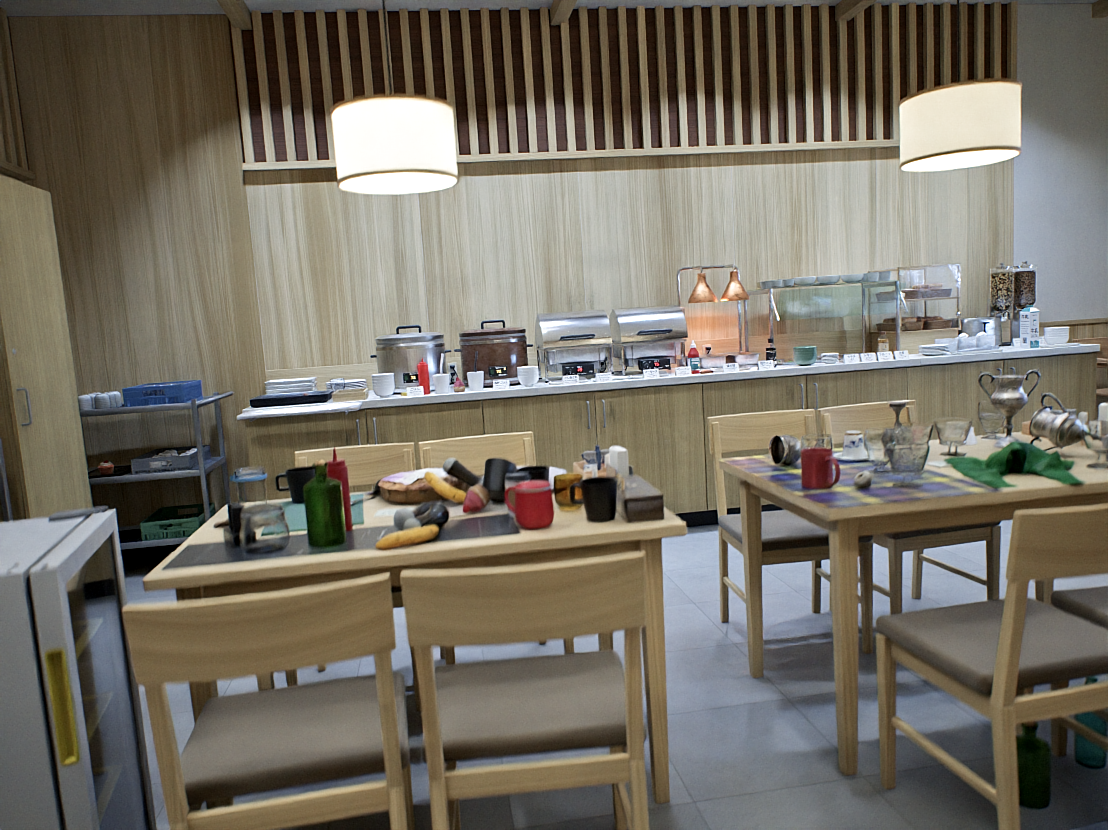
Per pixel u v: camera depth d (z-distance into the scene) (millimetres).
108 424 4718
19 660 1363
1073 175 5426
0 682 1358
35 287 3486
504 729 1575
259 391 4820
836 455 2596
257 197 4700
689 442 4510
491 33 4776
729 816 1981
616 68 4903
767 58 5012
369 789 1488
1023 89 5308
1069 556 1548
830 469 2173
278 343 4806
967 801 1979
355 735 1589
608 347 4629
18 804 1384
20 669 1365
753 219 5141
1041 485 2061
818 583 3208
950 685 1790
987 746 2212
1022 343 4859
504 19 4742
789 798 2037
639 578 1429
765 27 5004
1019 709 1652
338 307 4833
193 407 4270
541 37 4804
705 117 5013
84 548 1545
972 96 2150
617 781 1537
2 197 3269
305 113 4641
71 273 4601
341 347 4861
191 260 4686
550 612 1405
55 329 3642
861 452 2533
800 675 2706
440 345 4516
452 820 1717
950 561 3757
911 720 2373
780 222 5168
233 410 4810
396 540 1847
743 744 2302
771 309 4732
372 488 4303
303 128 4684
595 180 4970
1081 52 5338
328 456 2961
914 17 5097
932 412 4703
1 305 3192
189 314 4716
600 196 4985
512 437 3053
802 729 2362
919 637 1875
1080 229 5477
